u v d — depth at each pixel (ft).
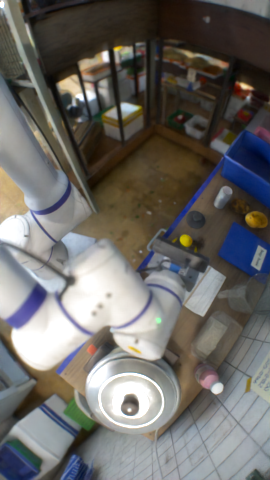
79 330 0.829
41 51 1.710
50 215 1.703
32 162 1.221
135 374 1.148
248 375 1.177
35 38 1.446
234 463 0.559
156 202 5.527
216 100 4.157
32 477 1.252
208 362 1.680
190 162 6.086
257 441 0.595
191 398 1.547
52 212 1.678
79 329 0.825
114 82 3.562
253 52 2.304
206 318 1.838
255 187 2.141
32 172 1.277
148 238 5.137
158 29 2.832
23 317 0.712
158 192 5.647
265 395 0.854
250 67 3.522
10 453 1.592
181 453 0.958
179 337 1.778
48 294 0.874
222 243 2.112
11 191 5.792
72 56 2.186
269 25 1.545
